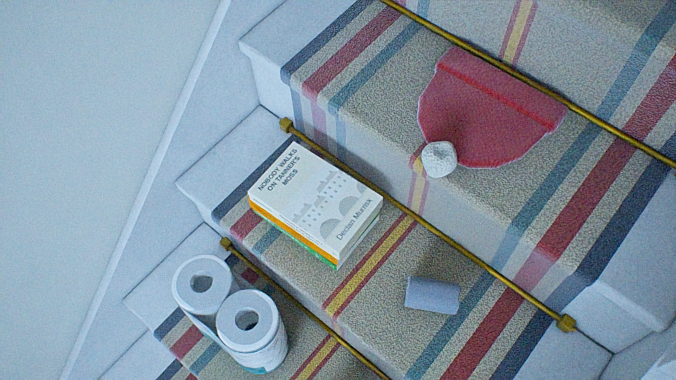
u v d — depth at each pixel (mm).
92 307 1192
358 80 978
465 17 961
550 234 834
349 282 1021
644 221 846
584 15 783
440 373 943
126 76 907
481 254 1014
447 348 962
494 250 971
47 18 741
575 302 924
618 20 758
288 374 1147
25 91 778
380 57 1001
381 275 1026
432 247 1049
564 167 887
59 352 1207
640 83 822
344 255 1015
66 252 1038
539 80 950
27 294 1021
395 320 987
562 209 852
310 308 1181
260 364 1067
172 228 1234
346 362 1156
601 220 842
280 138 1178
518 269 961
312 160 1041
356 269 1033
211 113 1105
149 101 982
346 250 986
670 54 739
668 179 878
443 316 988
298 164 1038
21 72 756
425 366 949
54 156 885
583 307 918
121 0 816
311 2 1075
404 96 959
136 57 900
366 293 1011
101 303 1185
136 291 1243
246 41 1033
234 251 1265
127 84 918
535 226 840
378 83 974
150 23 883
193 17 949
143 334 1407
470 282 1016
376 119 938
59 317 1136
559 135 915
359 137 1010
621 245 828
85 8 777
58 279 1065
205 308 1010
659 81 798
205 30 990
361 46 1014
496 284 1013
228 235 1251
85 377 1309
